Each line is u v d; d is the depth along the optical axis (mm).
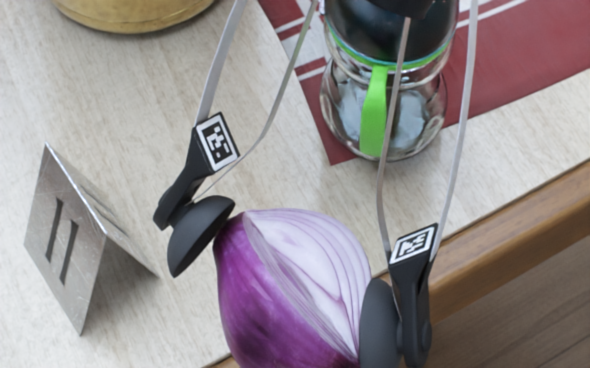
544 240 614
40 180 569
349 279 488
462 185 617
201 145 470
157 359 558
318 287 488
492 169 624
